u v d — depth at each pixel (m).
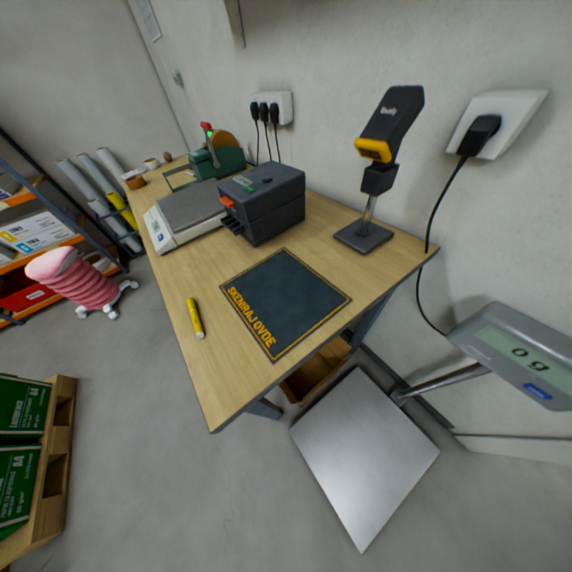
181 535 0.822
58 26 1.274
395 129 0.325
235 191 0.521
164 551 0.801
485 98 0.304
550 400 0.393
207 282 0.546
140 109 1.705
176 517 0.858
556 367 0.355
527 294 0.420
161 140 1.909
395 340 0.886
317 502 0.826
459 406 0.771
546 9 0.254
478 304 0.513
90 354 1.455
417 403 0.989
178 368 1.288
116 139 1.732
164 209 0.737
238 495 0.873
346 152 0.594
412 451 0.827
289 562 0.740
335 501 0.769
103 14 1.338
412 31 0.358
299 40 0.533
